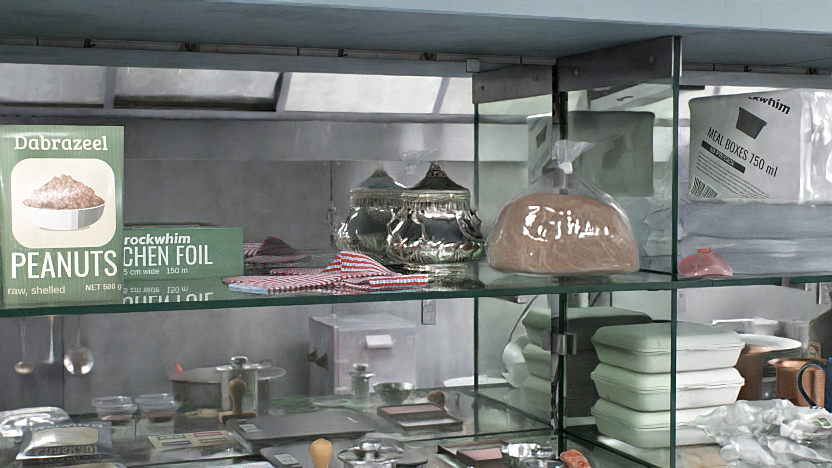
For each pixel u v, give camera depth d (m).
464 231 1.724
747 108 1.738
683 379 1.856
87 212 1.331
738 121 1.751
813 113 1.653
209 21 1.506
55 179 1.323
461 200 1.736
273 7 1.381
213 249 1.628
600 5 1.512
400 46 1.802
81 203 1.329
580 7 1.501
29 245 1.307
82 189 1.331
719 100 1.788
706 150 1.816
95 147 1.350
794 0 1.624
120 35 1.655
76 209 1.327
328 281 1.512
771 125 1.693
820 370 2.013
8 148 1.316
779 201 1.686
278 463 1.692
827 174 1.666
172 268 1.608
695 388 1.857
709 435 1.788
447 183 1.745
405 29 1.592
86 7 1.379
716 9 1.578
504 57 1.950
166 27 1.567
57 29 1.586
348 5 1.387
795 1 1.625
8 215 1.304
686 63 2.081
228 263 1.636
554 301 2.005
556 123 1.992
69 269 1.323
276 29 1.590
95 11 1.413
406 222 1.741
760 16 1.604
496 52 1.892
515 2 1.467
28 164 1.318
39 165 1.321
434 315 1.911
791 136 1.664
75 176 1.332
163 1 1.333
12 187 1.308
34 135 1.330
